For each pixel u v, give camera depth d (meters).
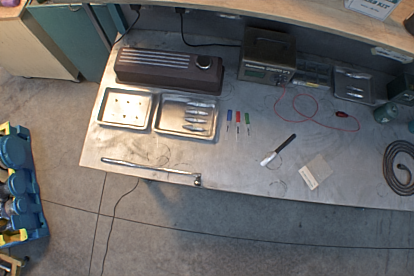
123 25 0.962
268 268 1.628
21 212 1.426
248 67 0.861
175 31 1.022
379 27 0.529
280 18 0.530
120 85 0.964
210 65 0.852
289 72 0.843
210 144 0.911
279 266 1.631
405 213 1.714
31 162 1.746
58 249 1.631
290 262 1.637
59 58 1.506
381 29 0.528
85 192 1.738
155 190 1.752
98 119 0.909
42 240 1.642
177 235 1.679
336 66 0.969
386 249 1.647
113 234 1.671
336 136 0.924
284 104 0.953
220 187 0.875
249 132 0.921
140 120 0.926
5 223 1.488
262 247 1.664
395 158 0.906
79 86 1.942
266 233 1.688
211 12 0.868
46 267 1.593
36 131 1.846
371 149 0.914
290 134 0.924
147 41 1.015
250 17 0.861
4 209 1.388
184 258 1.642
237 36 0.997
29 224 1.461
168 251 1.652
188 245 1.664
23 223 1.405
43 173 1.765
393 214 1.713
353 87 0.952
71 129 1.852
